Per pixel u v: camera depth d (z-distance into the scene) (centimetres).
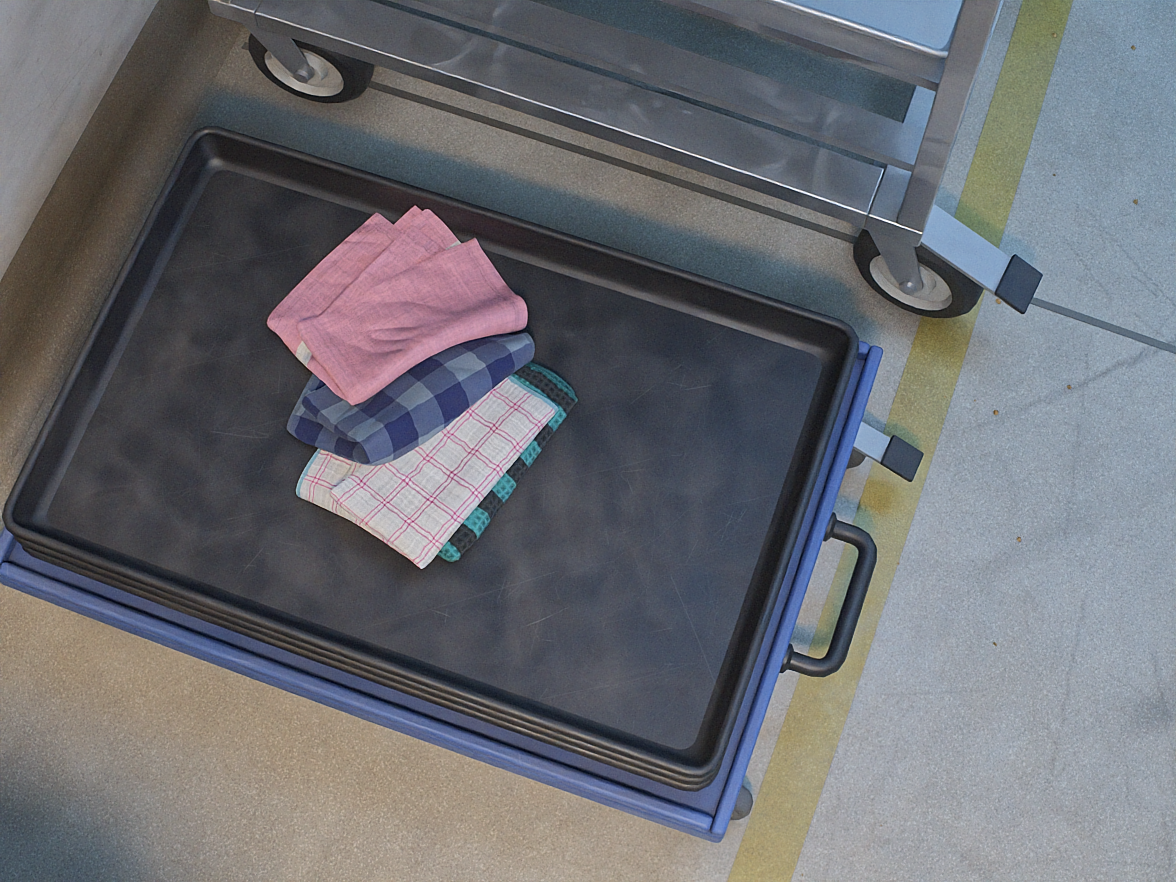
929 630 163.2
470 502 145.3
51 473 149.8
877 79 185.4
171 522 148.7
